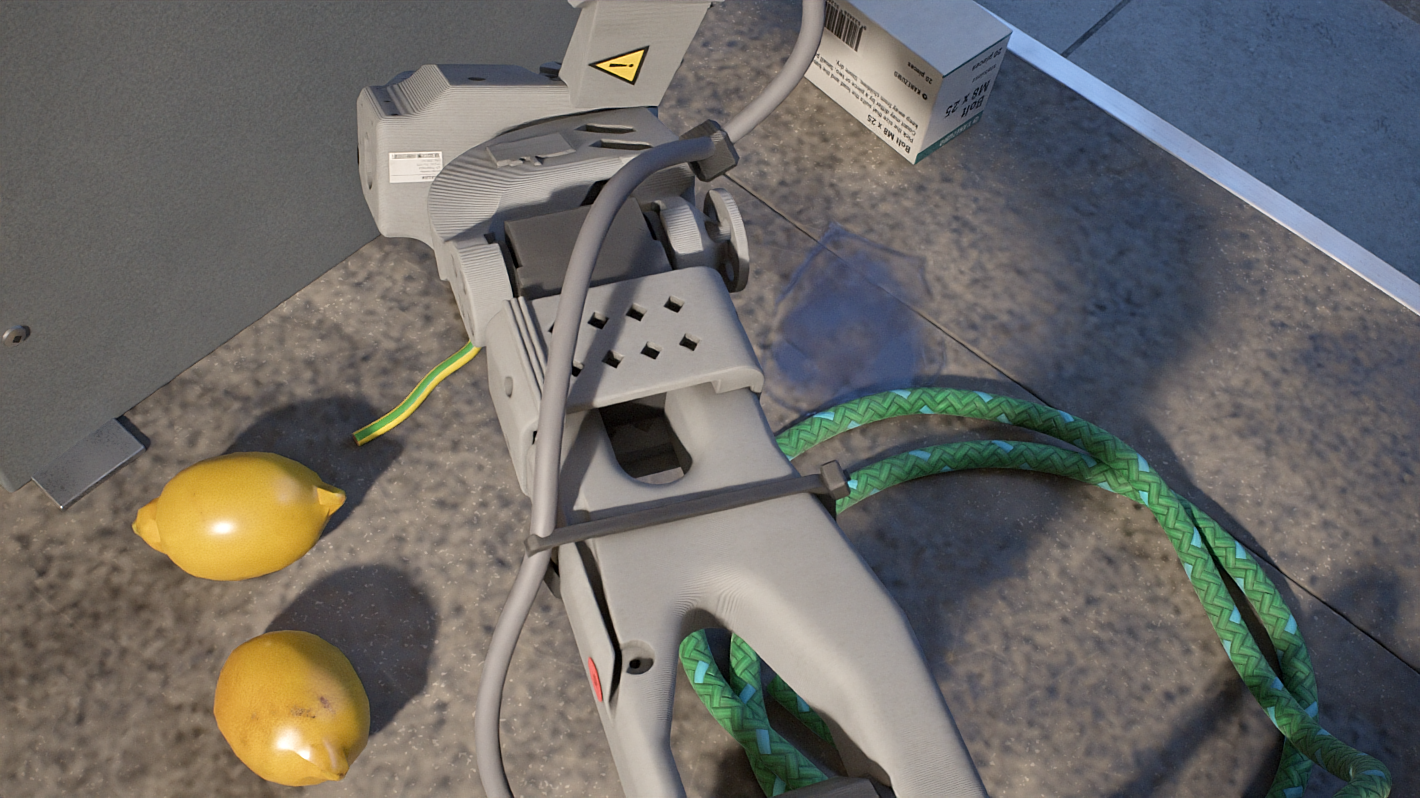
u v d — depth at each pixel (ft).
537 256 0.968
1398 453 2.040
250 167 1.757
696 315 0.941
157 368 1.863
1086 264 2.178
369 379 1.941
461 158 1.104
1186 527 1.867
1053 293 2.140
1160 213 2.250
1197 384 2.073
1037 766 1.731
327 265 2.016
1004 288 2.137
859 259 2.138
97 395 1.802
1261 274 2.201
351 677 1.573
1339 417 2.065
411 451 1.886
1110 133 2.337
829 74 2.286
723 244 1.026
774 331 2.052
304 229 1.922
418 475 1.867
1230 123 6.470
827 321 2.067
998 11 6.732
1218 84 6.605
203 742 1.649
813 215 2.180
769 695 1.747
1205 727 1.780
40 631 1.702
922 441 1.973
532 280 0.956
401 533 1.819
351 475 1.858
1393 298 2.202
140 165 1.607
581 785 1.664
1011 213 2.220
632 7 1.063
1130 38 6.719
